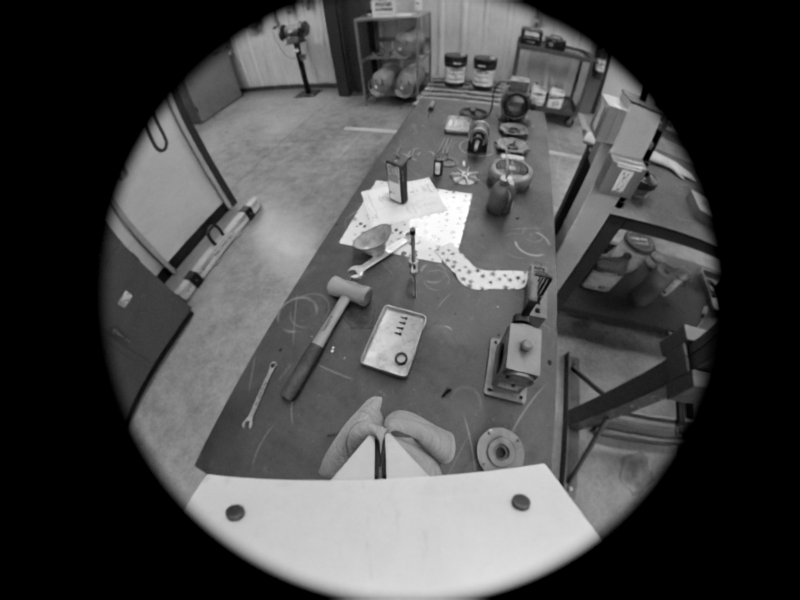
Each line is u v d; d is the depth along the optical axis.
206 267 1.981
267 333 0.718
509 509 0.078
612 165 0.676
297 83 4.349
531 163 1.136
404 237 0.881
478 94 3.209
